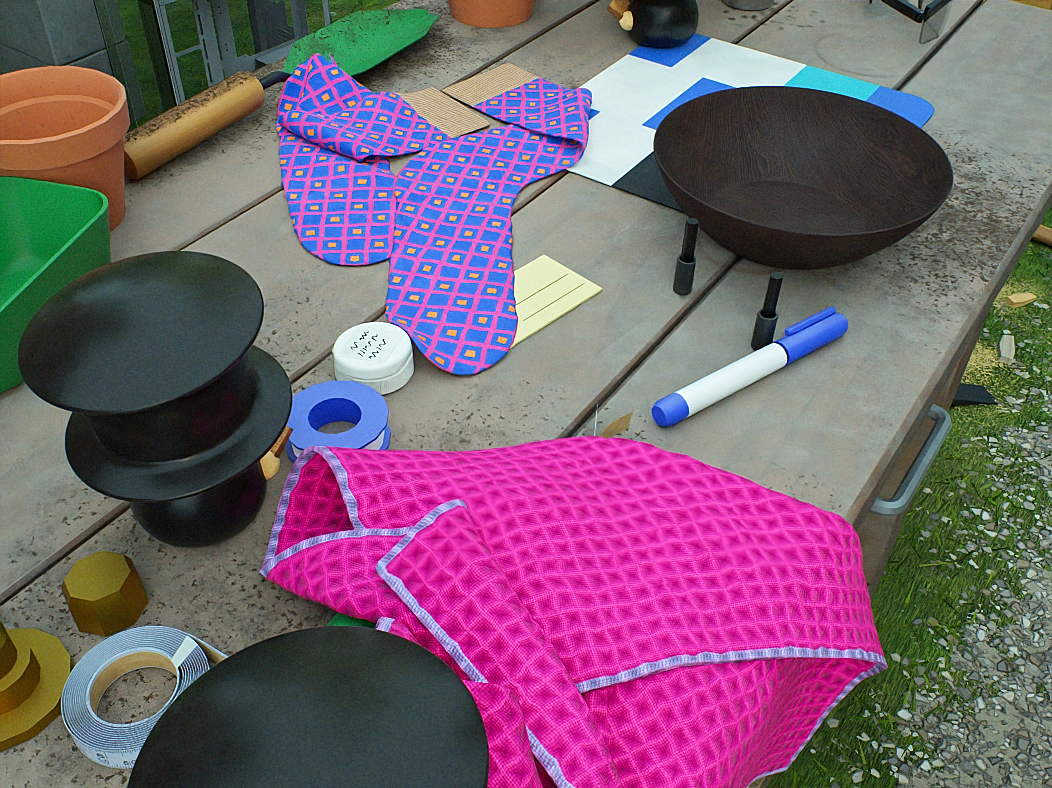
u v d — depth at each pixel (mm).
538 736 351
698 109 681
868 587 1248
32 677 398
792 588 443
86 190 578
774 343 555
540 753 347
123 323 391
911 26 902
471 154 716
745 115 696
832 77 820
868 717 1364
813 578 451
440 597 386
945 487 1671
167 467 412
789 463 509
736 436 522
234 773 261
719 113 690
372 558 420
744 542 452
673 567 435
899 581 1529
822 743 1335
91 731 382
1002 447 1741
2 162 575
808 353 565
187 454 413
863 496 497
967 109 789
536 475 464
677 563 437
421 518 440
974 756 1326
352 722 271
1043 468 1707
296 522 470
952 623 1476
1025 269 2125
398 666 290
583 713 358
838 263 605
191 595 444
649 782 378
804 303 605
